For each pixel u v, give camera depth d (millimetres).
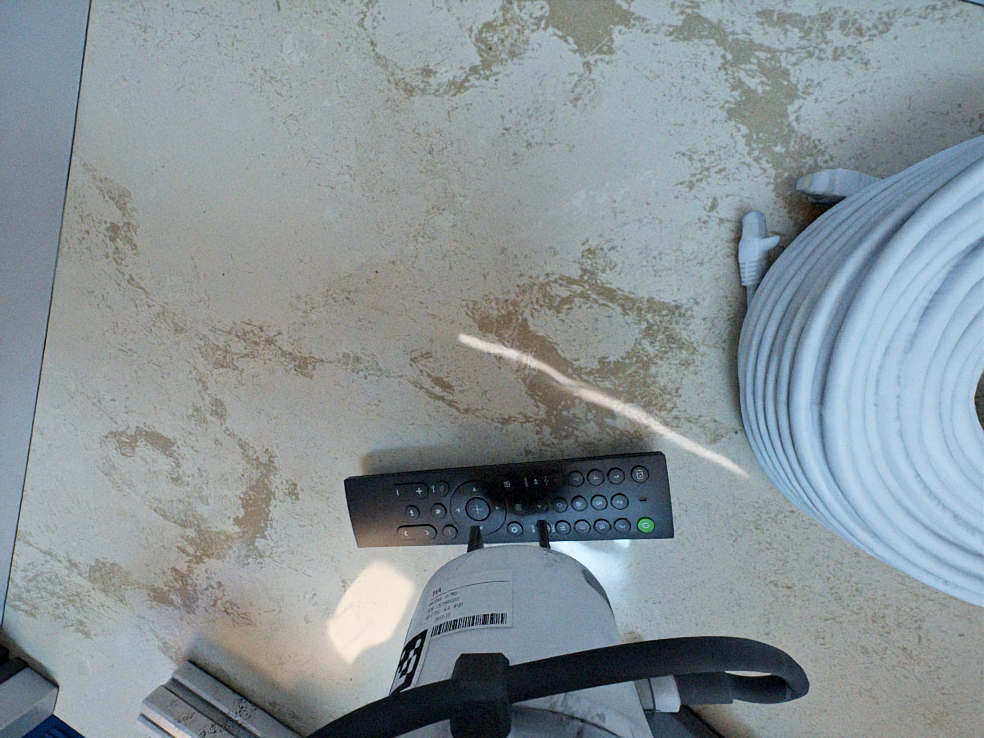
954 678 159
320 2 172
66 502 263
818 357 108
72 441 252
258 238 198
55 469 260
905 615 159
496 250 172
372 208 182
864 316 96
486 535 177
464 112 166
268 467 220
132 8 193
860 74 135
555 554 115
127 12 194
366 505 188
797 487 126
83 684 290
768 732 179
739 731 182
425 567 207
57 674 295
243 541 233
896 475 104
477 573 107
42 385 250
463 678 62
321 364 202
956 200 89
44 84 195
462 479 175
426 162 173
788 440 119
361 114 176
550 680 60
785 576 167
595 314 167
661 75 148
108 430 244
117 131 207
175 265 212
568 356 172
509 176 166
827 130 139
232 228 201
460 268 177
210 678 255
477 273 176
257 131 189
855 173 131
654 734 168
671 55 146
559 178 162
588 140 157
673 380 164
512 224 169
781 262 133
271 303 203
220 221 202
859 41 134
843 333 100
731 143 146
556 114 158
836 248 111
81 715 297
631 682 86
